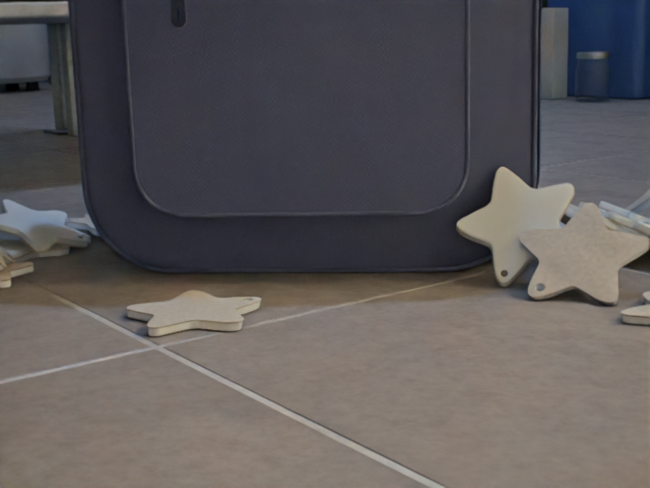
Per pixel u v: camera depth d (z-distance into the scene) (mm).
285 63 649
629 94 2120
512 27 659
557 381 482
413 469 392
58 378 507
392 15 637
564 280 622
